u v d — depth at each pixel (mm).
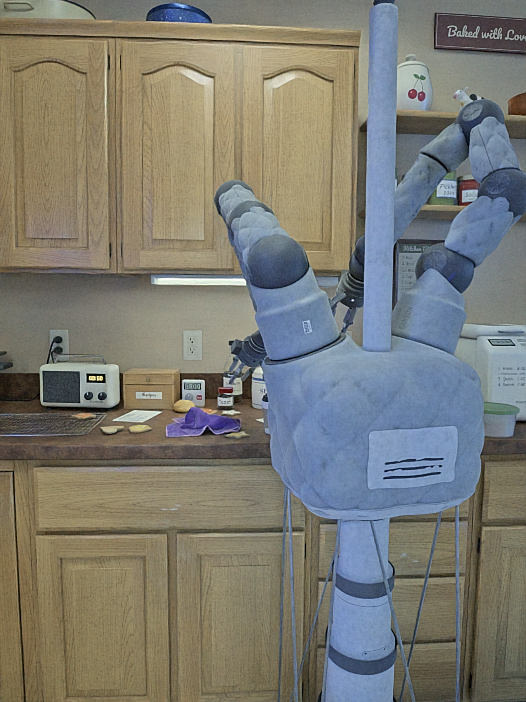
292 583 983
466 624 1433
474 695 1429
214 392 1913
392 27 881
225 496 1331
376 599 963
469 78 1898
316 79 1552
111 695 1367
